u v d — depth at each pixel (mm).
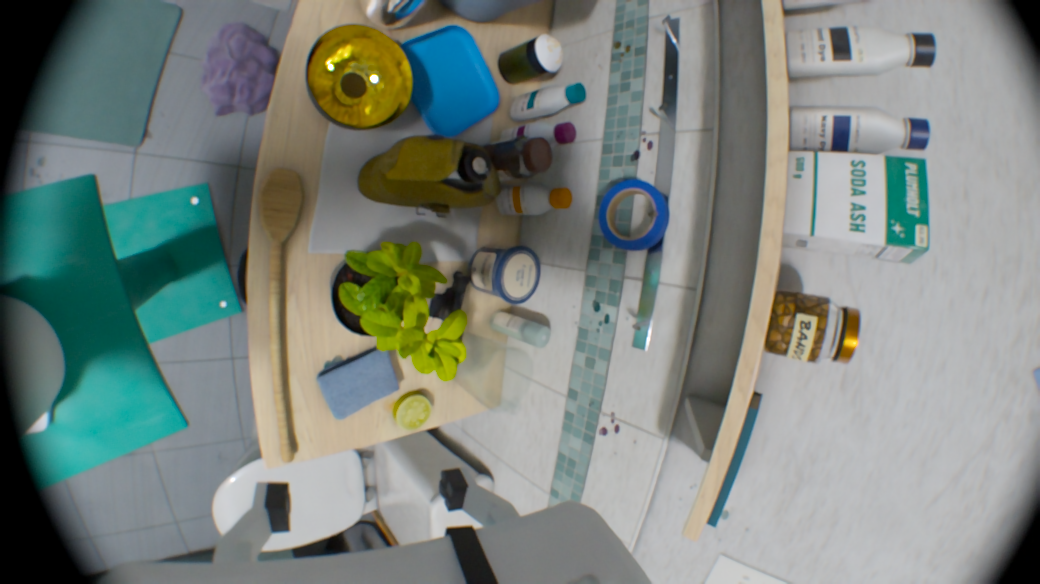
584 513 136
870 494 274
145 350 240
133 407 226
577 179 606
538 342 589
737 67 409
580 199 601
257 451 658
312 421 416
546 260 655
